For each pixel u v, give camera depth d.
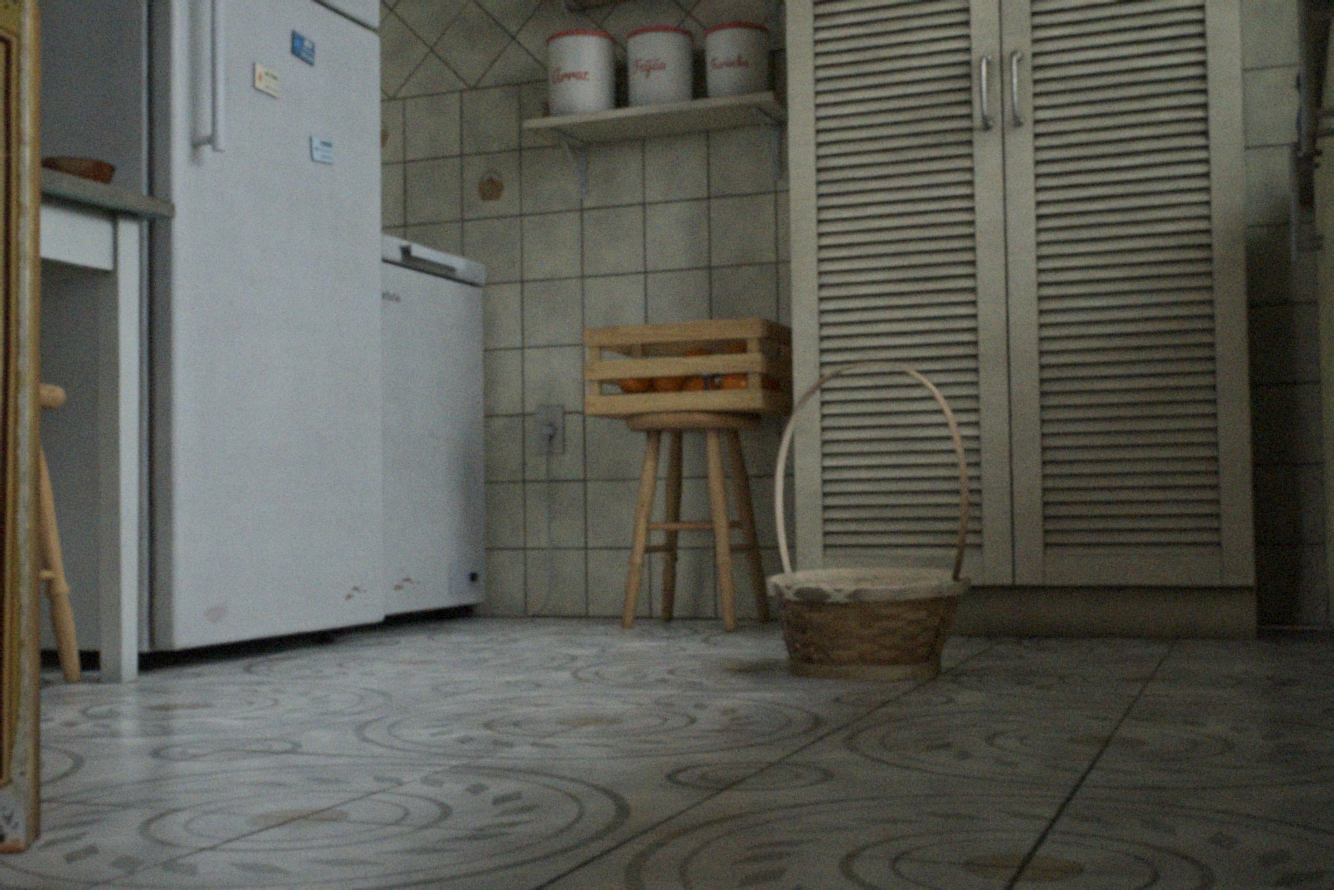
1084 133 2.924
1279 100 3.147
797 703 2.028
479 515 3.690
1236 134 2.816
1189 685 2.157
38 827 1.248
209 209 2.632
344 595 2.980
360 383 3.055
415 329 3.438
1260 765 1.502
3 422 1.207
